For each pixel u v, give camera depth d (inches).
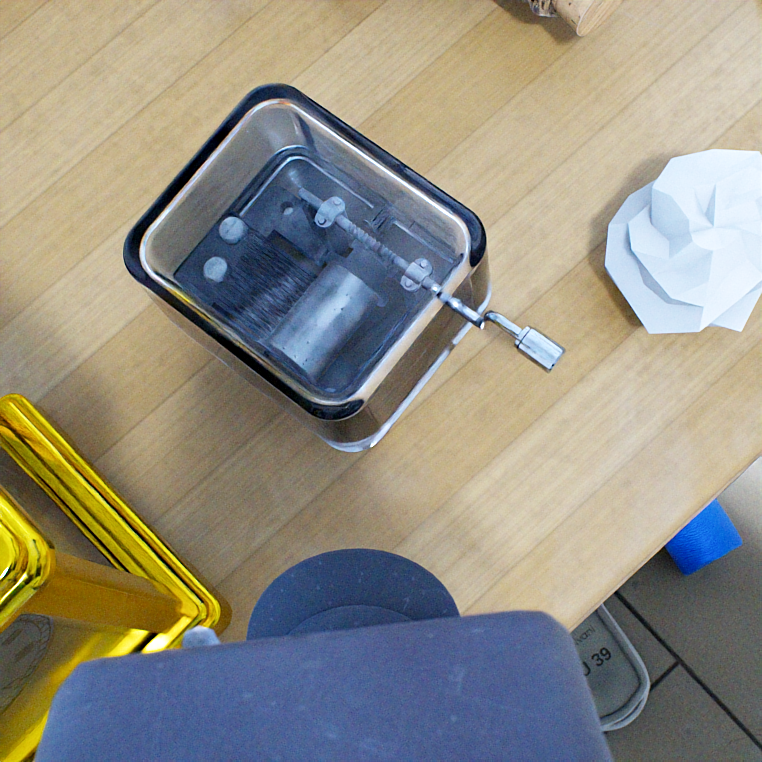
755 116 10.58
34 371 10.67
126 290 10.77
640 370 10.14
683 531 38.72
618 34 10.90
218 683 2.81
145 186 10.99
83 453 10.28
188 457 10.35
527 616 2.94
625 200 10.52
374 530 10.04
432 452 10.15
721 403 10.01
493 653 2.81
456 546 9.94
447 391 10.26
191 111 11.13
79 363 10.65
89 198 11.02
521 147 10.73
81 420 10.52
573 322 10.30
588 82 10.81
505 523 9.95
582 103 10.77
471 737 2.56
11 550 5.63
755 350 10.09
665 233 9.44
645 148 10.61
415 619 5.40
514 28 11.01
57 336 10.73
